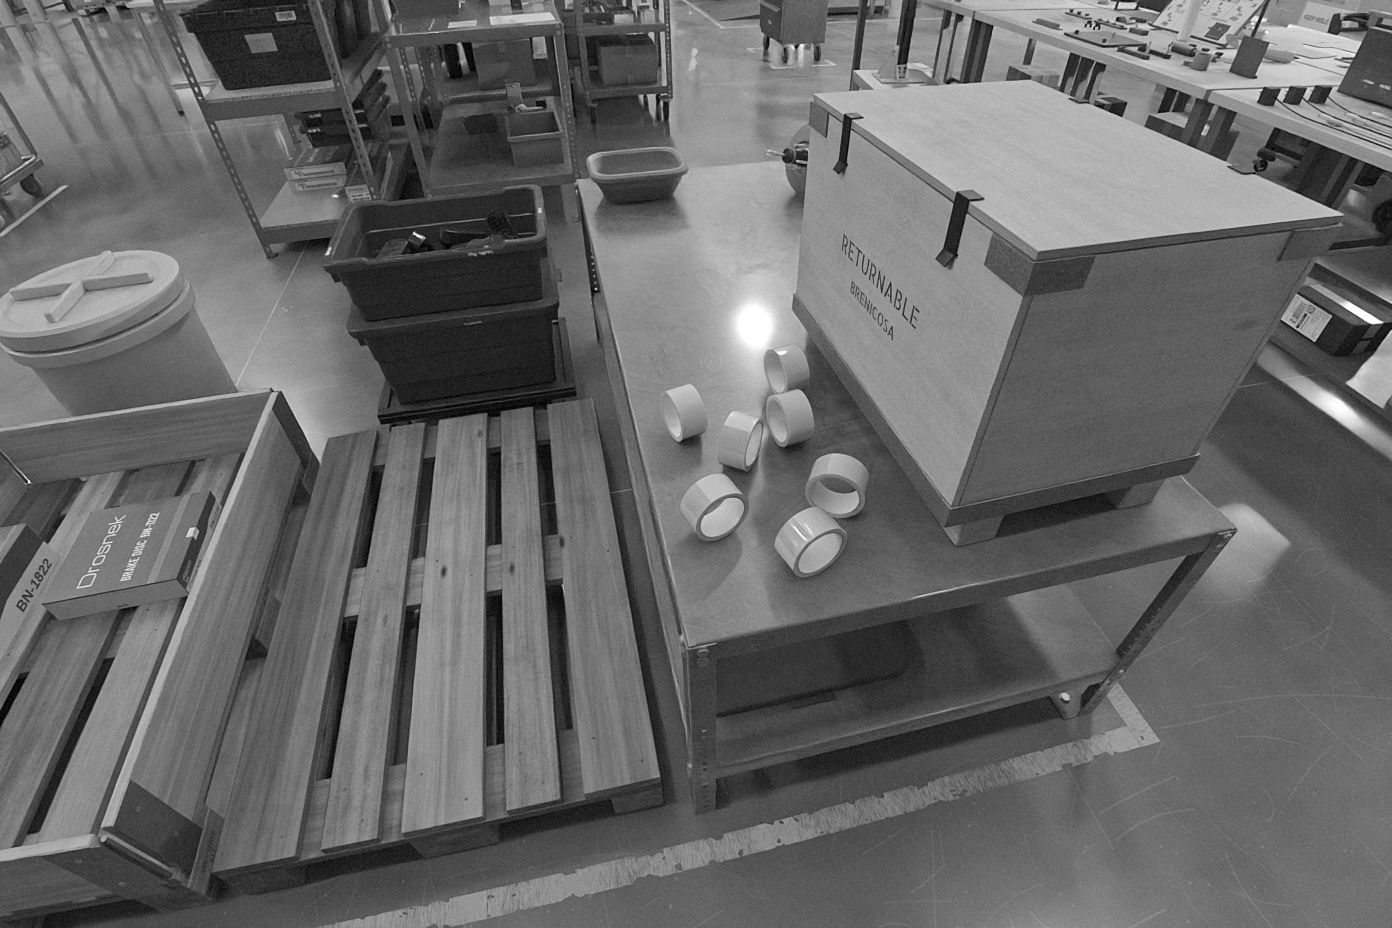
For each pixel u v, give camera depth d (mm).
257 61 2778
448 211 2097
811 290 1317
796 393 1159
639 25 4281
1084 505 1082
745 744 1221
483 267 1854
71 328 1661
